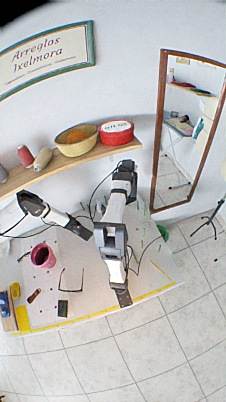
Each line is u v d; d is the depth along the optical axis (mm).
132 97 522
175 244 1804
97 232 446
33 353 1164
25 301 738
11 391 798
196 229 1898
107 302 772
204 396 997
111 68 364
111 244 484
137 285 817
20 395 810
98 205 968
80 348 1266
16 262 846
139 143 577
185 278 1626
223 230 1900
